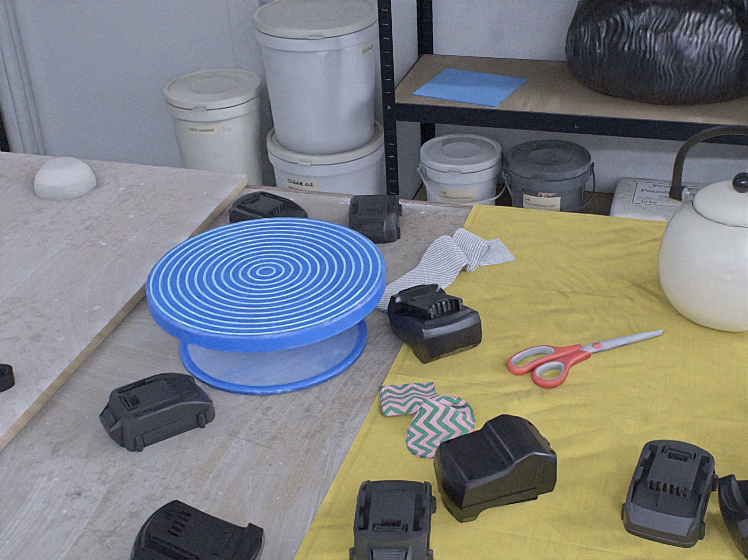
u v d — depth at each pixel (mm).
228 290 1358
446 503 1142
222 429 1289
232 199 1808
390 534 1064
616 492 1162
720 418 1260
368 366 1384
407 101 3059
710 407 1278
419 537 1060
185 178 1850
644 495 1111
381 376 1364
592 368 1355
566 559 1083
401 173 3670
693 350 1378
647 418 1266
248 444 1262
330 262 1406
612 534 1110
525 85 3119
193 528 1054
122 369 1405
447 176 3198
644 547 1092
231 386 1349
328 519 1148
